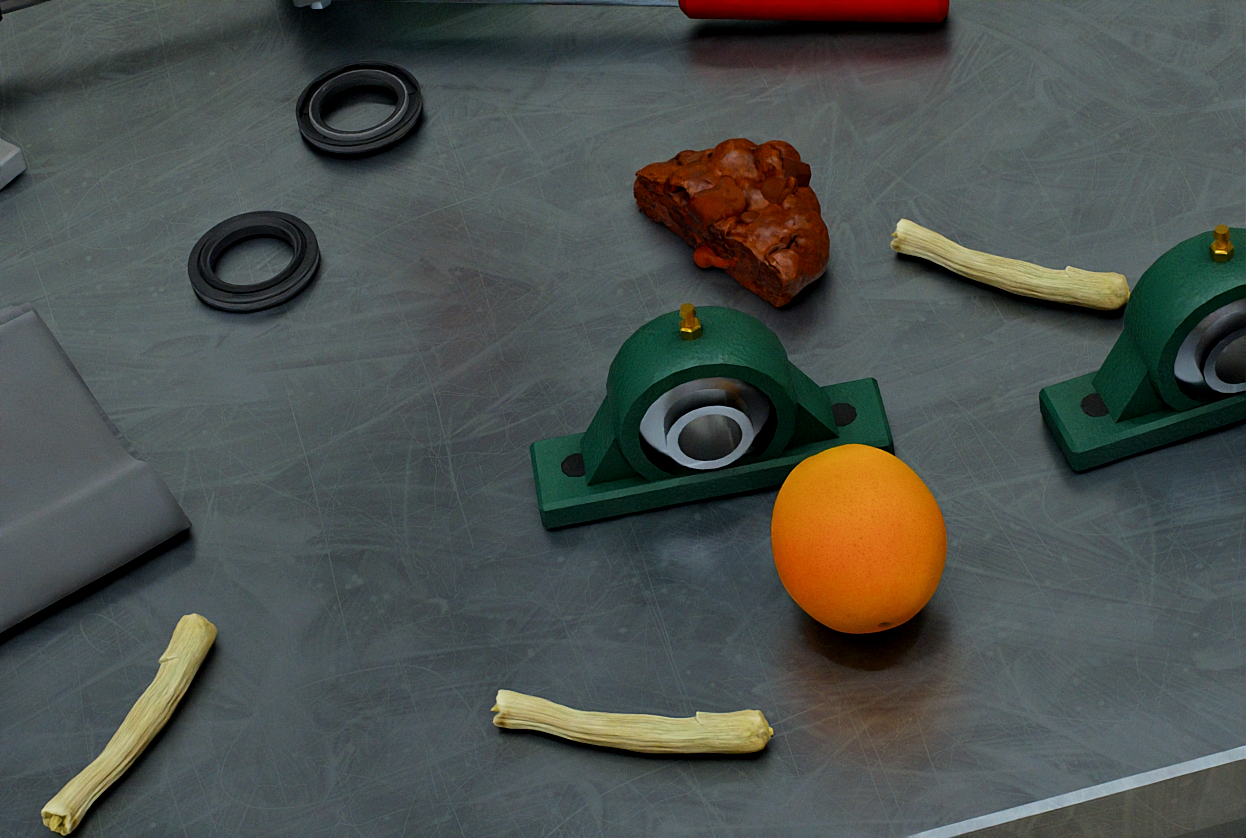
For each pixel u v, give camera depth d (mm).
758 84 1467
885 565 1194
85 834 1218
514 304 1388
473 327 1381
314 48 1525
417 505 1313
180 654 1256
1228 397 1279
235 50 1532
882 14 1471
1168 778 1176
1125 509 1264
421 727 1233
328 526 1312
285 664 1264
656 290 1383
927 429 1307
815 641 1238
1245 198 1376
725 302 1372
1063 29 1467
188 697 1258
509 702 1220
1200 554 1243
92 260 1442
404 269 1412
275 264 1425
